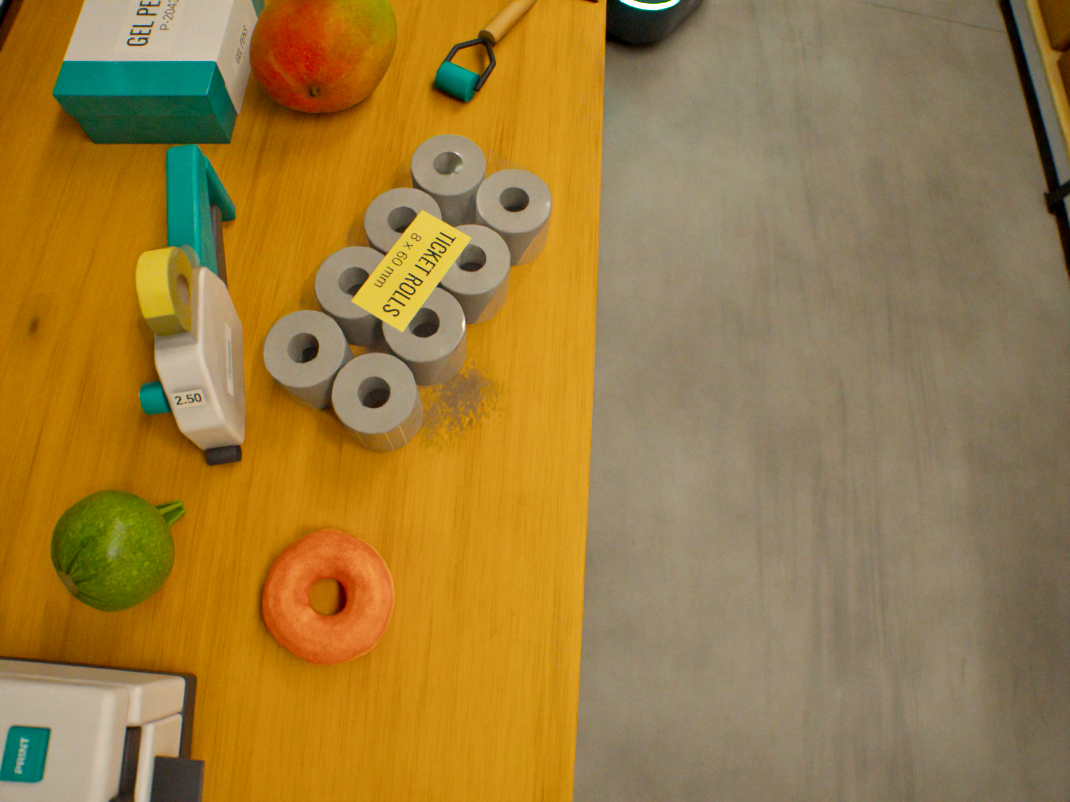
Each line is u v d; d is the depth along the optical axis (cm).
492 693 51.7
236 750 48.4
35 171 61.3
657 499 149.5
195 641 50.5
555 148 67.0
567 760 50.6
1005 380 167.3
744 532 149.0
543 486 56.9
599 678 137.1
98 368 56.1
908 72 197.0
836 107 188.8
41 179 61.1
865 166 183.2
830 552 149.3
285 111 65.7
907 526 152.8
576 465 57.7
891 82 194.7
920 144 188.2
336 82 58.9
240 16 62.5
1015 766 138.0
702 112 182.7
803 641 142.9
